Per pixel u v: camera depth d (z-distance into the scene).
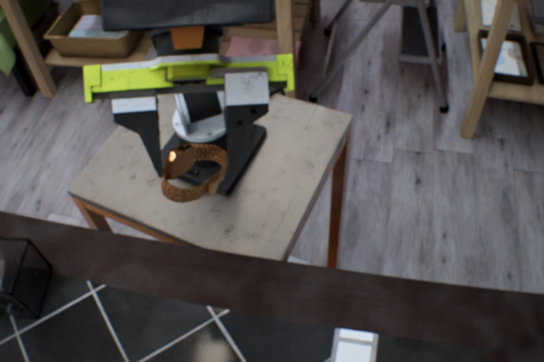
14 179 1.884
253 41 2.010
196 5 0.347
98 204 0.783
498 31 1.452
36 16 2.050
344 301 0.597
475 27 1.886
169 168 0.449
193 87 0.442
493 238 1.580
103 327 0.594
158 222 0.753
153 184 0.798
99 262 0.653
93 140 1.979
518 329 0.553
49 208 1.783
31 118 2.095
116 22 0.341
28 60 1.989
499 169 1.749
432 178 1.747
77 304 0.615
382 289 0.603
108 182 0.808
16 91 2.224
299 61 2.181
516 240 1.567
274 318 0.590
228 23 0.355
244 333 0.581
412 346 0.555
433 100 1.983
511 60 1.738
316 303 0.599
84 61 2.033
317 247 1.613
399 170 1.779
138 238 0.673
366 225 1.650
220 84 0.446
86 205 0.816
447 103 1.927
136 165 0.826
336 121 0.854
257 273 0.629
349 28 2.308
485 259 1.536
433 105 1.967
